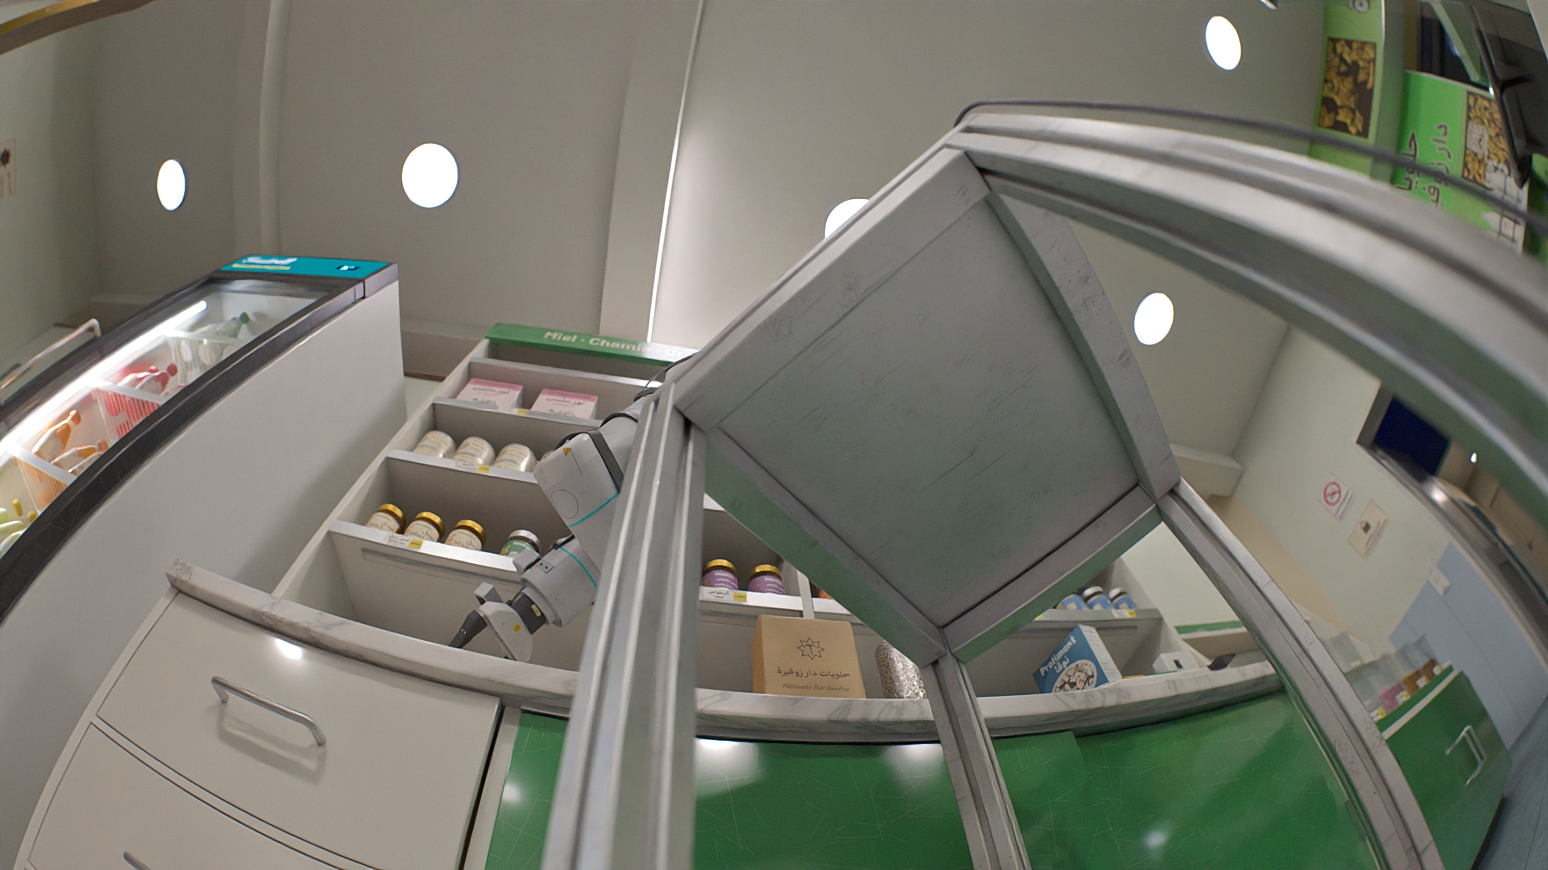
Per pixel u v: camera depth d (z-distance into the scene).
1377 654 1.559
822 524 0.522
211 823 0.313
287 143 2.089
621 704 0.206
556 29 1.990
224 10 1.644
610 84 2.125
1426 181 1.274
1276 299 0.127
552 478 0.738
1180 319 2.636
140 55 1.603
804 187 2.362
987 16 1.958
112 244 2.148
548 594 0.763
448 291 2.534
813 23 2.013
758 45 2.061
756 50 2.072
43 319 1.714
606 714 0.208
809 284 0.383
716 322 2.656
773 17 2.001
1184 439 3.028
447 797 0.455
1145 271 2.511
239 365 0.823
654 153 2.136
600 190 2.347
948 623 0.606
